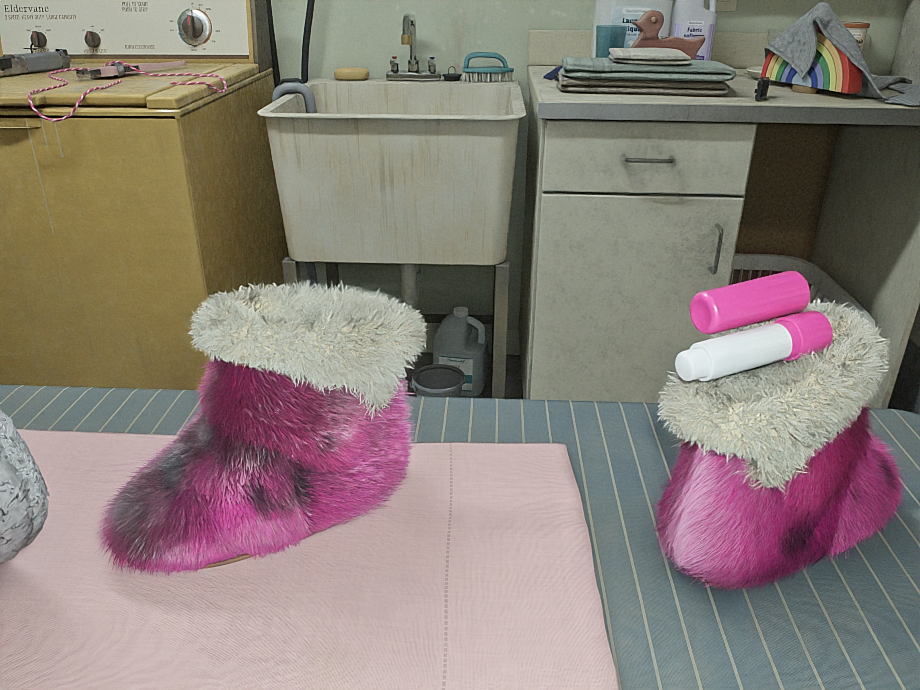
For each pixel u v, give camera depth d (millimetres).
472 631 323
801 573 359
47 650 311
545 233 1653
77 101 1401
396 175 1634
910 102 1486
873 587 351
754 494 322
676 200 1606
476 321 2183
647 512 399
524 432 468
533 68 1987
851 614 336
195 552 340
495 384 1876
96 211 1480
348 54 2069
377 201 1666
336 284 2249
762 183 2167
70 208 1479
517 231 2279
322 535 376
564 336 1765
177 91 1435
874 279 1879
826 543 352
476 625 326
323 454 352
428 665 306
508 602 336
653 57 1523
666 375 1800
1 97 1377
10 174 1453
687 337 1752
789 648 319
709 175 1579
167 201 1464
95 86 1484
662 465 437
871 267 1895
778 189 2173
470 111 2027
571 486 411
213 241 1585
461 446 447
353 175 1639
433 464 431
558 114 1519
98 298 1567
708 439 301
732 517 328
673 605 341
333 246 1725
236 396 336
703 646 320
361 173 1636
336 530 379
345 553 364
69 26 1855
